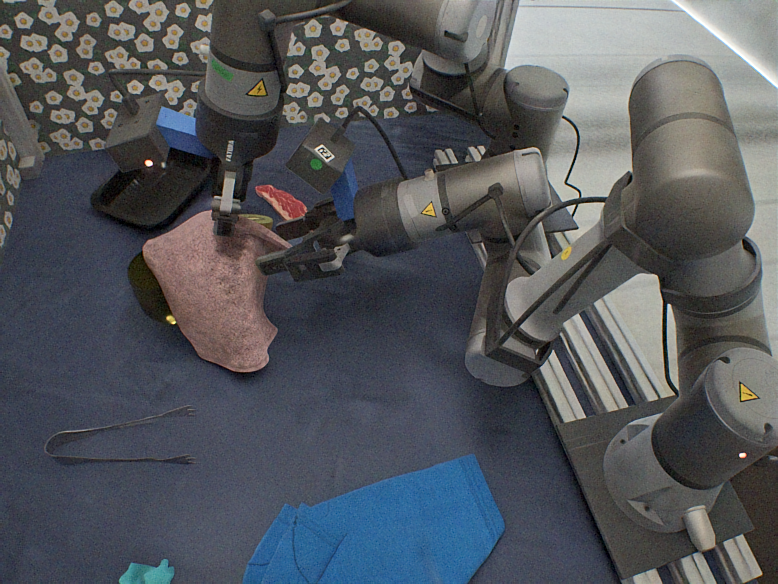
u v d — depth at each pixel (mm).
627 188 368
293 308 752
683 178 313
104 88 854
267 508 584
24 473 583
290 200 868
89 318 718
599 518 563
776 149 2387
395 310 761
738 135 2424
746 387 431
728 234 325
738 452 437
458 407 676
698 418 457
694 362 490
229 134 455
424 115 1059
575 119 2363
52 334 698
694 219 322
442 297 781
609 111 2433
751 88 2747
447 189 508
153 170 909
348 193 537
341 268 532
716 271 466
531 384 703
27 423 620
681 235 333
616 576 560
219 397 662
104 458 603
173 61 851
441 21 390
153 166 909
